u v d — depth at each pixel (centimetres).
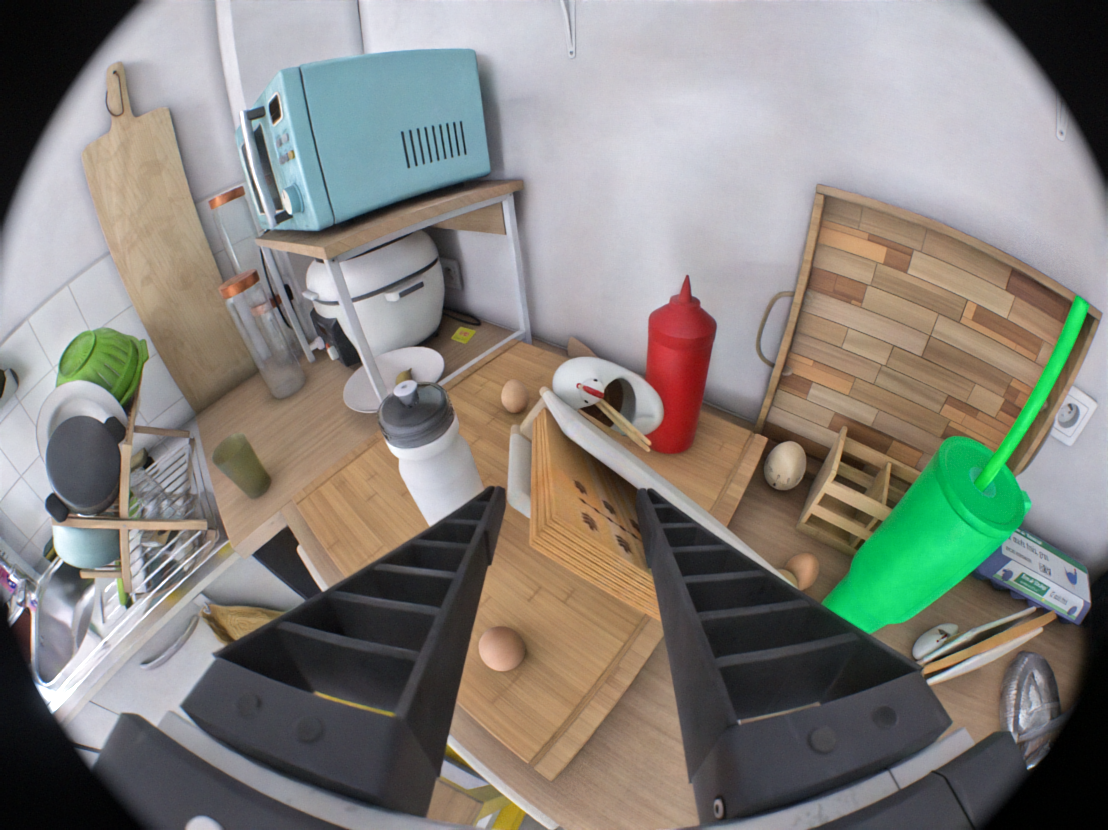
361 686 5.6
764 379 57.4
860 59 23.3
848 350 43.2
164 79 38.1
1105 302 13.9
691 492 47.3
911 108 23.0
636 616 36.2
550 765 25.6
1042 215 17.4
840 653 5.1
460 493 36.2
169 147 47.8
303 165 37.0
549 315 81.3
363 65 35.2
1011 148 16.6
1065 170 12.1
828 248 38.9
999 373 28.9
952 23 12.6
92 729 22.7
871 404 43.9
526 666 33.0
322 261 67.9
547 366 70.0
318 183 39.8
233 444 68.1
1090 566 21.6
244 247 78.7
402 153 46.9
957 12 11.1
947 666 24.7
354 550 43.5
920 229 29.9
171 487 62.3
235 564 55.7
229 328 79.7
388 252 69.2
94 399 37.1
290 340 101.1
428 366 77.6
